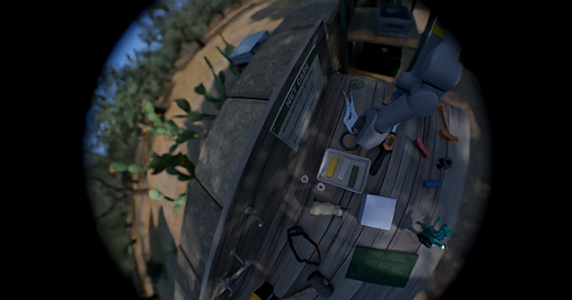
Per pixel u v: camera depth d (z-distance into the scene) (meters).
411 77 0.262
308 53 0.302
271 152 0.330
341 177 0.419
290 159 0.452
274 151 0.341
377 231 0.346
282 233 0.484
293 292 0.392
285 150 0.395
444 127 0.297
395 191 0.353
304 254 0.427
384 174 0.383
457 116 0.270
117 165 0.765
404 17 0.372
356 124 0.397
